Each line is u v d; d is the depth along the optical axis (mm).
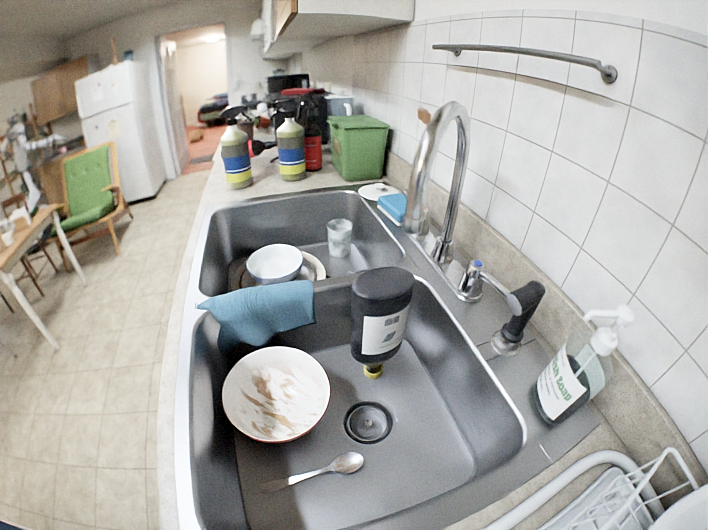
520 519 208
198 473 264
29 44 1038
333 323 583
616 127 248
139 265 1990
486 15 377
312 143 921
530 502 221
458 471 415
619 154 256
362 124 820
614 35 191
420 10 558
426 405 526
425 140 304
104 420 998
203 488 258
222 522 257
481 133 508
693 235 179
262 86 3201
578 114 297
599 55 226
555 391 297
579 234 350
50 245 2225
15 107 1735
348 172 895
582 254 351
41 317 1425
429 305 541
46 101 1841
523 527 210
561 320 392
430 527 224
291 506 365
